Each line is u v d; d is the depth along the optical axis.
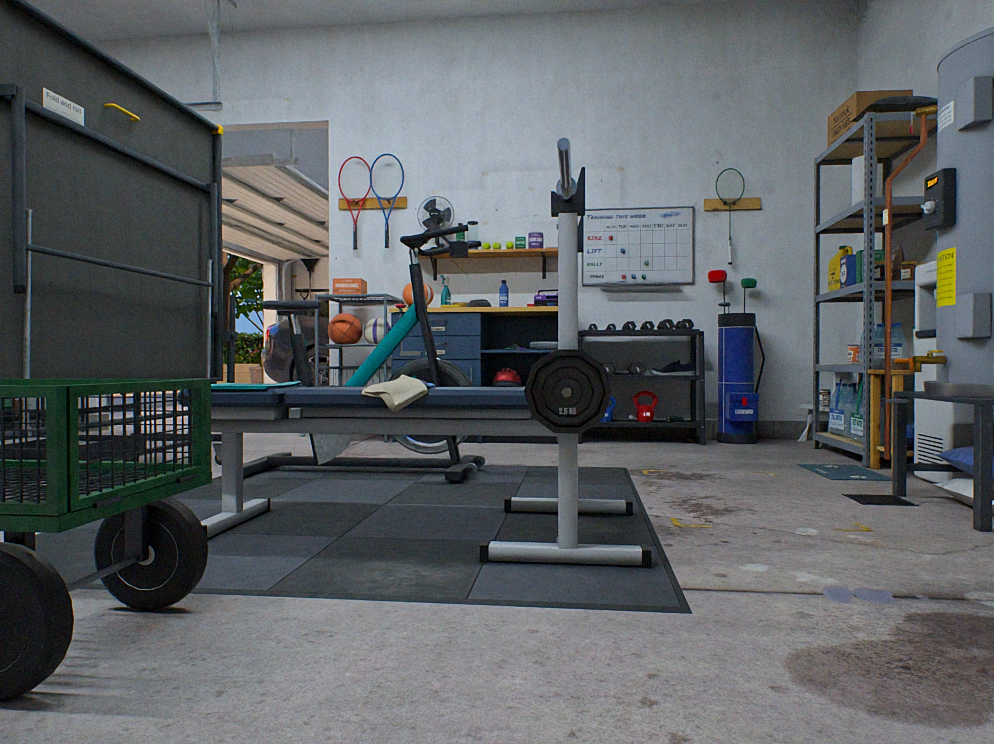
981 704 1.059
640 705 1.057
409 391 1.987
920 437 3.037
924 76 3.717
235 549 1.921
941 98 2.455
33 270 2.381
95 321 2.687
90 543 1.986
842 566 1.775
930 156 3.654
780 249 4.682
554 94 4.850
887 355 2.611
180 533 1.439
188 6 4.759
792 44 4.657
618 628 1.363
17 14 2.313
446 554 1.868
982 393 2.243
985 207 2.265
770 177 4.684
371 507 2.475
